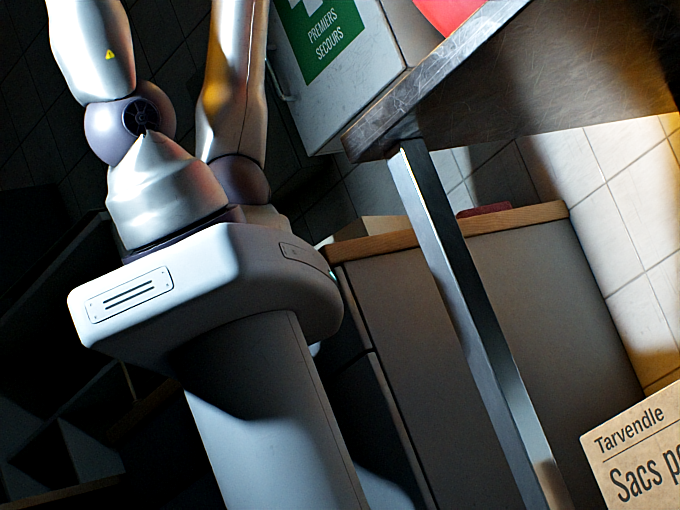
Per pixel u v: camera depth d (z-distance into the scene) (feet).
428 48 10.792
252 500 8.217
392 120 8.076
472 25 7.597
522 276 10.146
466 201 11.123
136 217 7.988
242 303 8.145
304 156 11.965
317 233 12.301
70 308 7.988
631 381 10.221
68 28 7.959
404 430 9.401
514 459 8.002
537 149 10.592
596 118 9.060
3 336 14.009
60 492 11.582
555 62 8.083
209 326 8.293
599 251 10.336
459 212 10.408
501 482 9.550
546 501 7.894
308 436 8.260
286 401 8.282
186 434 10.912
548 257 10.286
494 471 9.556
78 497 11.710
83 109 14.360
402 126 8.123
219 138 9.354
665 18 8.079
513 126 8.697
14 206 14.564
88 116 8.049
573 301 10.248
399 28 10.746
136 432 11.349
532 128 8.832
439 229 8.190
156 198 7.949
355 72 10.975
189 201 7.973
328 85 11.191
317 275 8.444
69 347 14.910
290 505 8.155
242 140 9.405
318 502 8.166
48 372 14.820
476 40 7.592
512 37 7.606
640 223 10.067
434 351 9.672
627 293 10.219
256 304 8.242
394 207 11.649
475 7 8.047
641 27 8.073
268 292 8.135
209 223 7.965
